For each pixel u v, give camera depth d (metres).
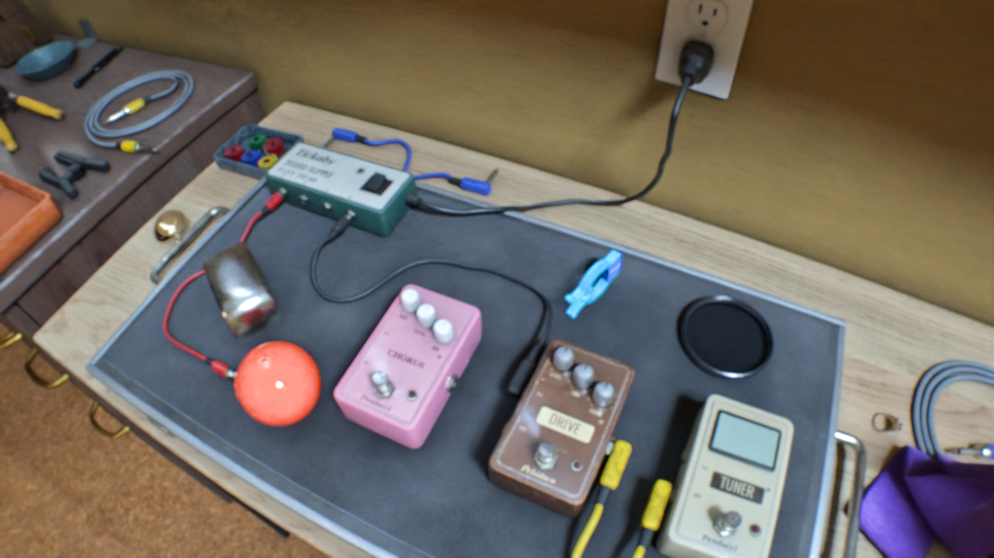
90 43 0.873
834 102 0.432
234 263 0.473
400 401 0.384
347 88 0.701
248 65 0.754
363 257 0.522
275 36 0.686
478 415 0.418
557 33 0.516
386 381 0.375
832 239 0.531
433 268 0.512
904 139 0.420
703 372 0.436
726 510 0.326
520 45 0.545
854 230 0.510
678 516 0.327
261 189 0.596
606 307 0.480
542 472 0.349
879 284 0.537
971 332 0.485
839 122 0.443
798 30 0.405
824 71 0.418
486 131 0.651
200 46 0.770
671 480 0.380
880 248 0.507
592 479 0.346
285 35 0.677
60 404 1.290
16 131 0.697
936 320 0.497
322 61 0.684
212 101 0.705
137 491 1.149
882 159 0.444
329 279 0.506
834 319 0.467
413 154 0.673
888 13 0.359
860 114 0.427
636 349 0.452
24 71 0.792
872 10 0.363
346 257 0.522
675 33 0.457
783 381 0.427
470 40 0.566
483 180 0.639
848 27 0.382
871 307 0.511
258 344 0.461
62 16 0.885
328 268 0.514
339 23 0.625
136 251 0.582
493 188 0.630
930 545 0.354
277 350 0.386
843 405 0.444
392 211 0.524
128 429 0.931
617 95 0.537
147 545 1.069
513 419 0.375
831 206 0.505
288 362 0.382
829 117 0.444
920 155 0.421
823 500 0.363
